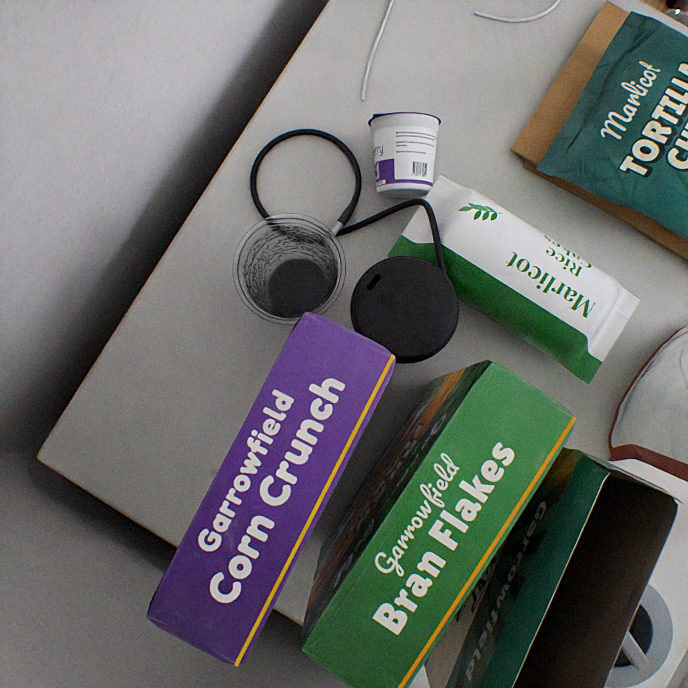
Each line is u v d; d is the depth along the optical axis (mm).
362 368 378
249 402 659
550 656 457
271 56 789
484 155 686
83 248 631
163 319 667
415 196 669
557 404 377
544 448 373
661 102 615
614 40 646
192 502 649
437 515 370
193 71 637
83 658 439
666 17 703
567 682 416
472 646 426
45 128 482
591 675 392
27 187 501
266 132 688
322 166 684
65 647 439
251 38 713
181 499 649
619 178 626
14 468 690
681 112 613
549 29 700
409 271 571
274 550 367
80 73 484
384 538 368
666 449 539
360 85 693
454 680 430
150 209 719
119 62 520
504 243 582
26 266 558
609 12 691
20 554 524
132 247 730
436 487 371
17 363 634
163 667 487
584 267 588
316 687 606
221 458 653
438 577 366
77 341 731
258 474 372
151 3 515
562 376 662
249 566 366
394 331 565
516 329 608
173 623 363
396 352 564
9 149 459
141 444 654
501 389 377
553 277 579
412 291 569
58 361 715
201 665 523
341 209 679
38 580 502
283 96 692
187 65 621
